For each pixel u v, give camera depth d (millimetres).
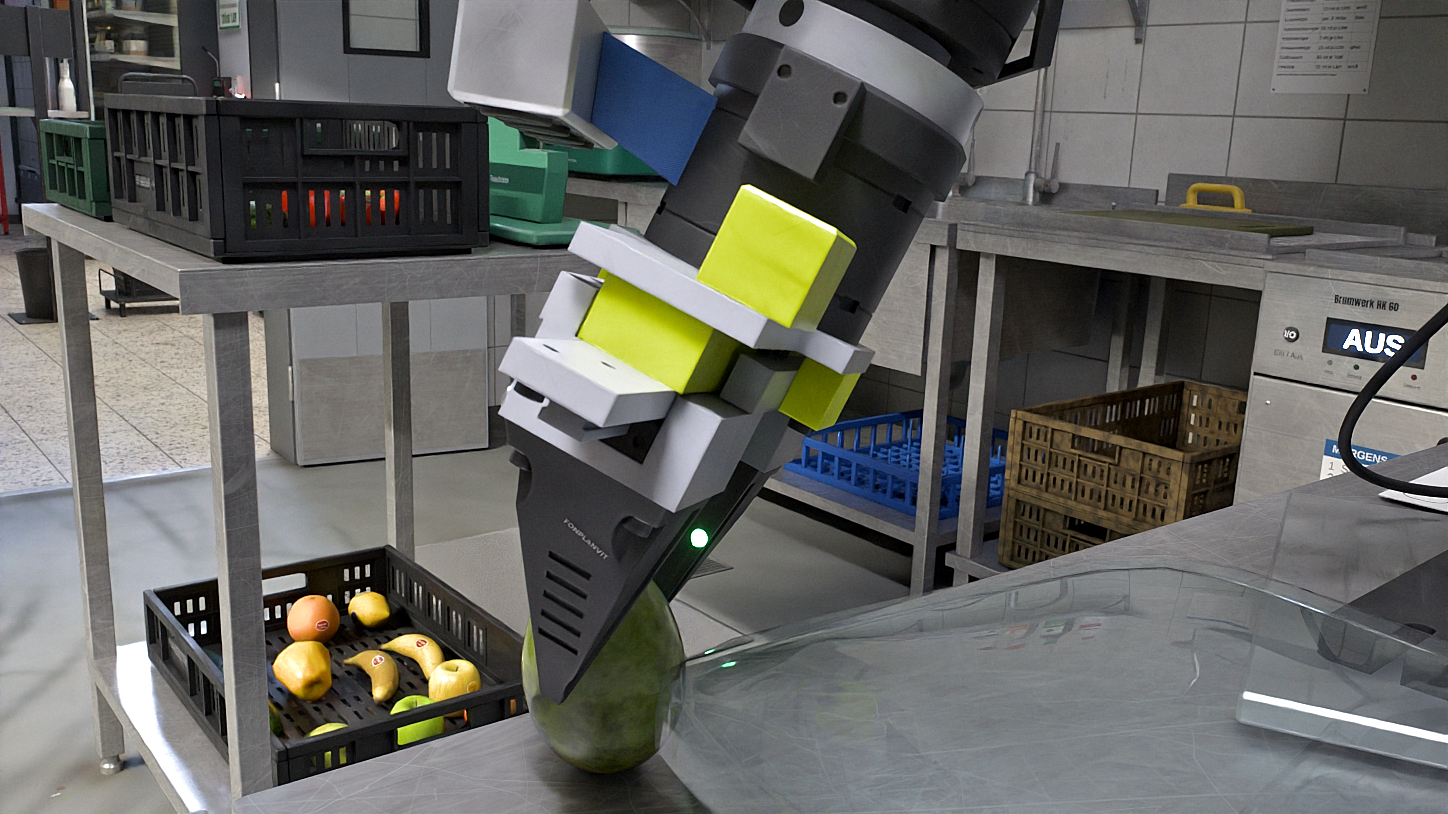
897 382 3698
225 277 1222
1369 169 2565
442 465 3783
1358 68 2556
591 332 236
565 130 282
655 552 260
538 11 247
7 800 1919
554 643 273
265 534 3128
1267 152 2731
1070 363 3204
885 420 3332
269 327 3762
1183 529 526
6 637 2487
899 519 2789
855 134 263
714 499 327
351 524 3226
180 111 1248
